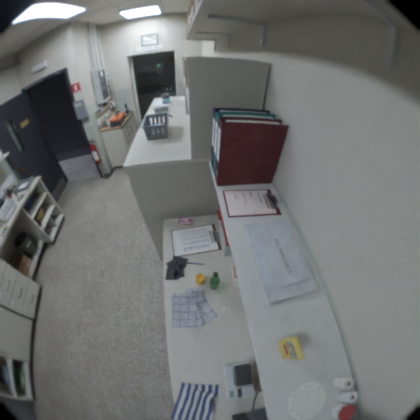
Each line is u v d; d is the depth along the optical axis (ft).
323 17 0.836
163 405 3.468
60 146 11.012
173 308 3.021
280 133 2.160
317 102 1.480
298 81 1.664
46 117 8.811
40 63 3.872
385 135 0.843
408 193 0.746
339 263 1.507
